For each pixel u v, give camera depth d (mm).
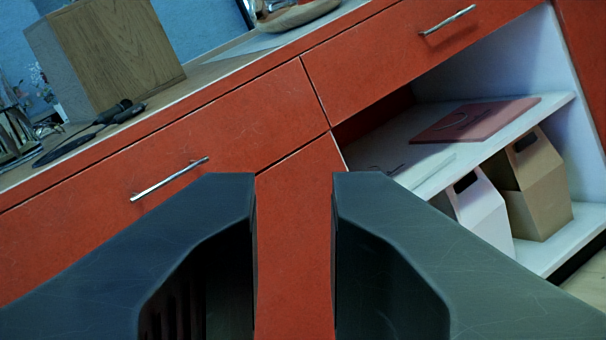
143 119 1494
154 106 1606
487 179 2074
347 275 127
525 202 2111
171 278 107
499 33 2227
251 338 132
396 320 116
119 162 1471
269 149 1626
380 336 122
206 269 118
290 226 1650
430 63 1831
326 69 1692
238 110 1591
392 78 1778
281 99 1639
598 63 2111
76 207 1432
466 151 2016
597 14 2109
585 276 2095
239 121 1592
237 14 7110
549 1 2049
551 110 2067
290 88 1649
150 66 1813
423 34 1772
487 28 1917
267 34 2027
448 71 2481
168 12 6739
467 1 1886
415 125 2437
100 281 104
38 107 5963
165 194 1515
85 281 104
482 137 2030
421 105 2631
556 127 2227
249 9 1874
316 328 1682
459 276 105
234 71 1586
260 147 1615
